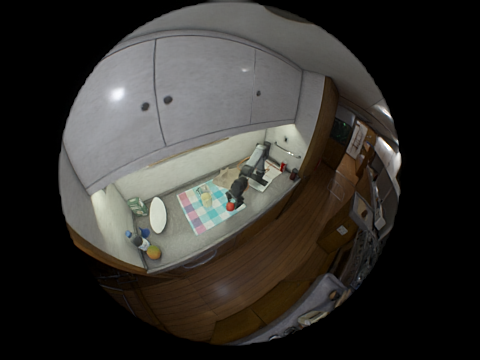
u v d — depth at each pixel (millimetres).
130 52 118
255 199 1011
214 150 1081
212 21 137
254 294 912
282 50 362
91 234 174
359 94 342
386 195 508
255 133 1274
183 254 631
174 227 778
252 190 1088
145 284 608
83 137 161
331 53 142
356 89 308
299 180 1168
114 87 176
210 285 1019
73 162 142
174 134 464
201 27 174
